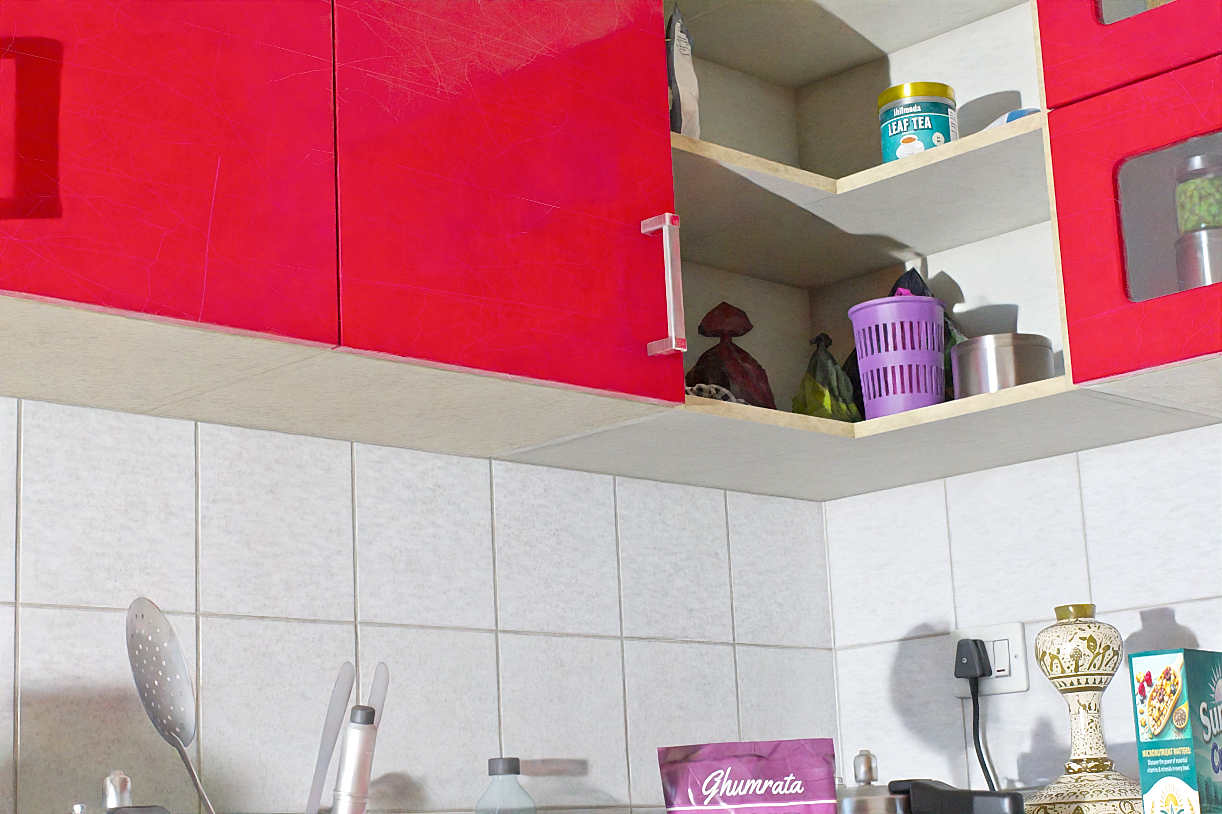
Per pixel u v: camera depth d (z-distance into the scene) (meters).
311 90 1.933
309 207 1.907
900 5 2.697
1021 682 2.593
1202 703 1.918
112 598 2.070
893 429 2.397
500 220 2.072
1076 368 2.208
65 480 2.057
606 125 2.205
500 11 2.125
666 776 1.865
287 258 1.878
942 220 2.620
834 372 2.539
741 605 2.711
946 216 2.605
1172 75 2.166
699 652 2.641
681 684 2.608
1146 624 2.489
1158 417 2.398
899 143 2.490
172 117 1.819
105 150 1.765
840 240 2.685
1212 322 2.101
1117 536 2.530
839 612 2.821
